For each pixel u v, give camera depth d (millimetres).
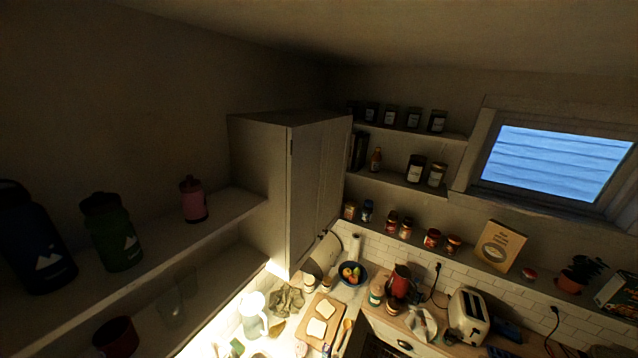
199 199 637
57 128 441
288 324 1259
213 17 528
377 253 1719
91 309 402
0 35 355
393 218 1375
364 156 1426
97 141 502
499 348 1215
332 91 1466
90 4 437
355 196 1653
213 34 685
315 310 1325
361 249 1786
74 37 430
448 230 1388
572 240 1089
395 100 1289
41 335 350
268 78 957
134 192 599
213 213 716
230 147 853
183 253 555
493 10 351
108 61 484
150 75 563
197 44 650
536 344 1247
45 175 442
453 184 1267
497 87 1042
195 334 664
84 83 459
